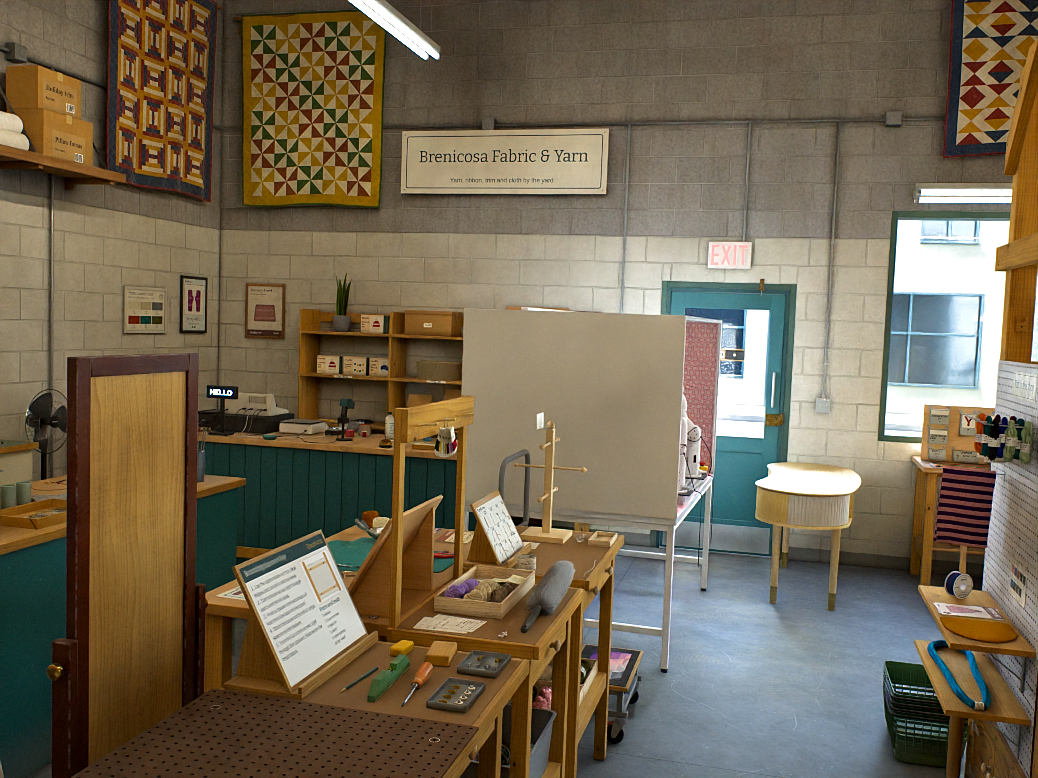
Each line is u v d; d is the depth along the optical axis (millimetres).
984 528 3500
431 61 8015
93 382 2159
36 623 3624
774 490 6099
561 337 5002
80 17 6768
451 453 2839
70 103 6261
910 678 4356
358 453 6182
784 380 7463
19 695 3560
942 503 3526
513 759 2598
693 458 5993
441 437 2797
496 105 7901
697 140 7519
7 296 6264
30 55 6343
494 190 7861
